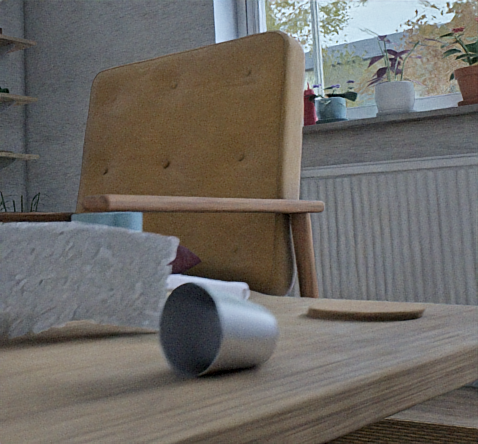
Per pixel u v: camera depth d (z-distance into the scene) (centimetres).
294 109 168.7
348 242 281.3
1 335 55.3
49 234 56.0
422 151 273.6
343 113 296.6
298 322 63.9
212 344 44.7
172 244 60.3
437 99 288.8
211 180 172.6
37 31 430.7
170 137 184.9
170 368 43.6
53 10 422.2
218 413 32.6
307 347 50.2
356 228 279.4
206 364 43.2
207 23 346.0
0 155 383.7
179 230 175.5
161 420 31.6
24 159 403.8
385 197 272.8
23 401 35.8
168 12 362.9
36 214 195.8
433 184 261.3
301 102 171.3
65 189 405.2
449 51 267.0
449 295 254.8
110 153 199.0
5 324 55.6
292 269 161.1
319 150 302.2
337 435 37.6
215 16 343.8
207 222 170.4
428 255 260.7
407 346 49.7
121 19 384.6
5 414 33.2
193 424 30.8
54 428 30.6
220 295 41.2
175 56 193.7
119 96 203.8
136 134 193.3
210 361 43.6
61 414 33.0
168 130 185.7
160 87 192.8
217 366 40.2
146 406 34.2
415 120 275.0
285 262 159.6
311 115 315.0
